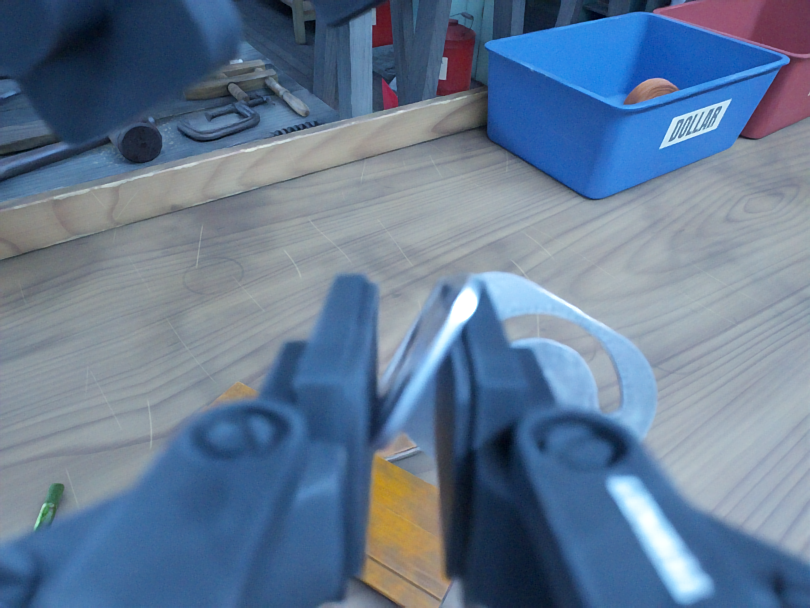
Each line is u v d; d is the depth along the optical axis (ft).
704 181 2.673
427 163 2.719
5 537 1.318
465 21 10.633
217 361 1.742
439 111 2.813
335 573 0.199
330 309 0.254
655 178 2.680
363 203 2.437
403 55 5.442
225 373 1.707
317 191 2.498
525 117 2.615
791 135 3.081
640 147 2.393
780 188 2.647
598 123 2.272
